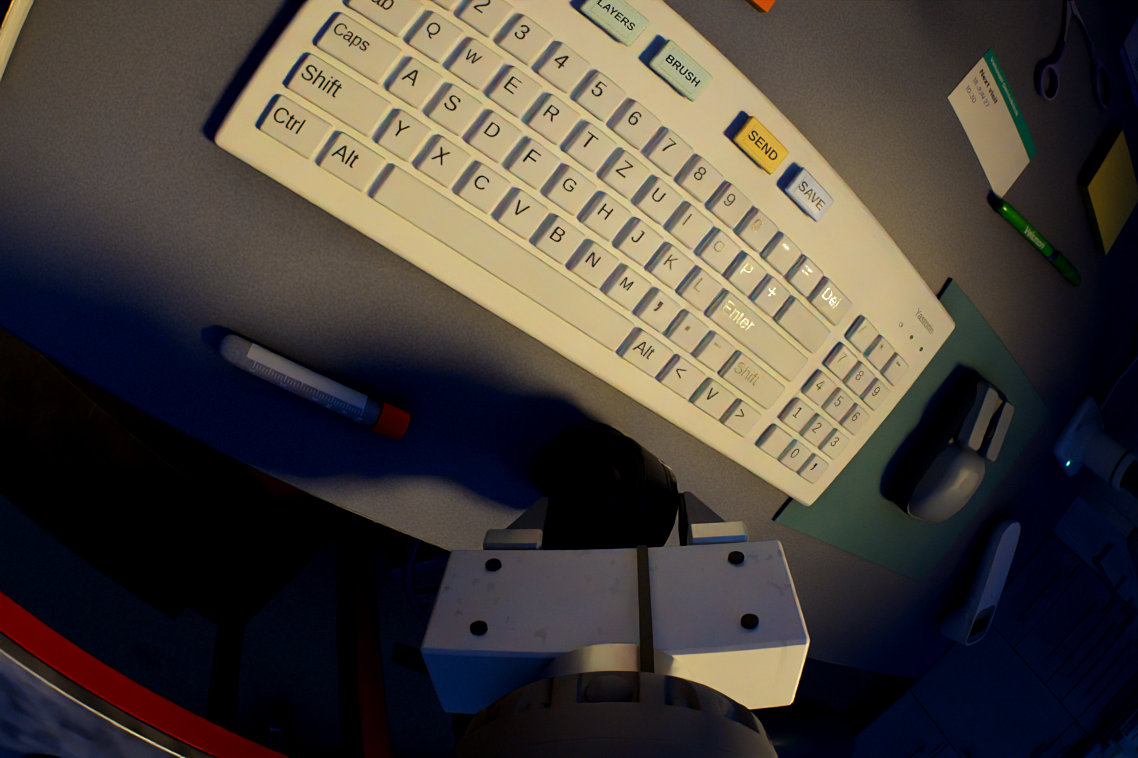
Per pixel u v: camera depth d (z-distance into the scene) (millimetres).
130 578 749
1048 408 447
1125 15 292
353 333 266
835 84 271
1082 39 293
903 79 278
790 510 389
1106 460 439
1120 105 328
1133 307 437
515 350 291
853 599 470
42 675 289
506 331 286
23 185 185
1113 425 515
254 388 263
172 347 243
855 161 293
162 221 218
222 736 406
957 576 519
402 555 1191
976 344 376
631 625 204
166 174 210
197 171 214
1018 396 419
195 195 218
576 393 310
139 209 212
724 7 242
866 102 280
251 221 231
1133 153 354
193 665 1249
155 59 186
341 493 300
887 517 427
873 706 2286
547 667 194
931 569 493
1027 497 501
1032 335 397
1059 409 455
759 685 199
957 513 460
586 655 186
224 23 190
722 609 207
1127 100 328
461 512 324
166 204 216
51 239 201
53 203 195
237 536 771
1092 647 1586
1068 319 405
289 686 1354
